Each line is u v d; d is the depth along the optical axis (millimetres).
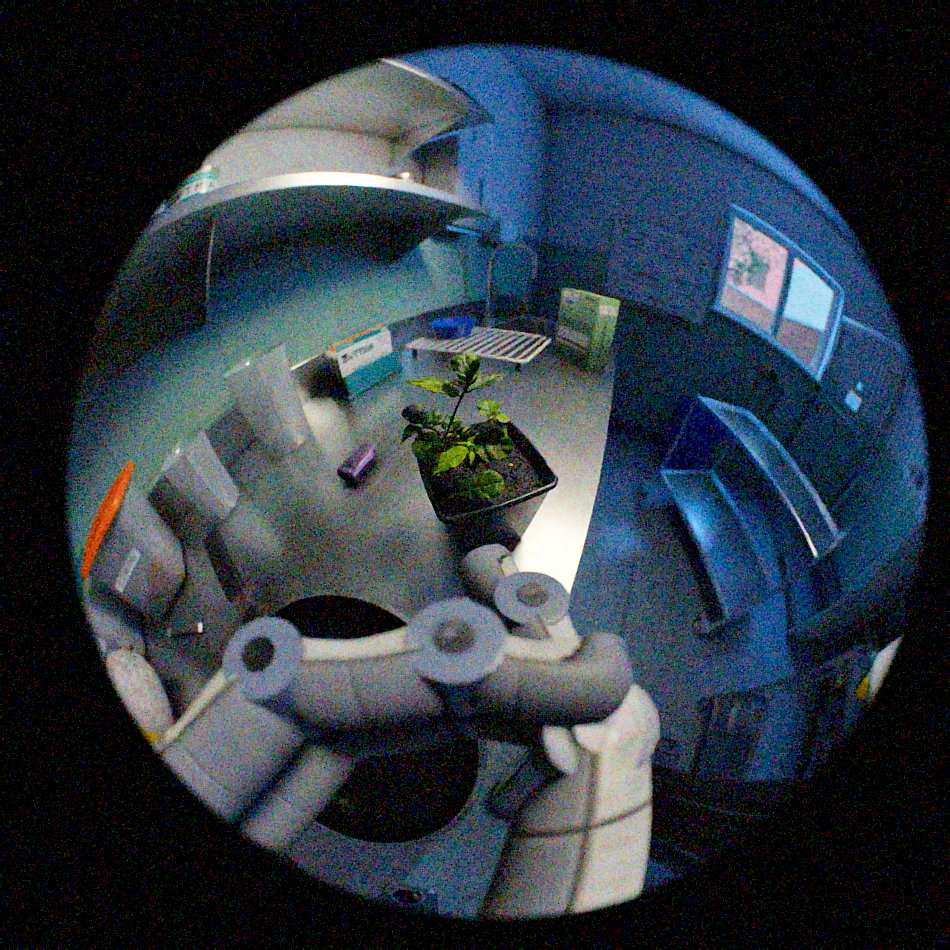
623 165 548
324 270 333
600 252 1142
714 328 1089
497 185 463
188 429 199
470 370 151
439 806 64
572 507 269
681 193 522
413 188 195
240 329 235
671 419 1650
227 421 271
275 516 237
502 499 179
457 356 156
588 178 737
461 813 53
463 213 354
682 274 964
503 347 653
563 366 568
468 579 67
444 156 275
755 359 1014
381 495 271
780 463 640
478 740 92
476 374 156
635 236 938
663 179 503
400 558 220
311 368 418
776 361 896
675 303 1133
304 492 267
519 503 166
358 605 158
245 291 202
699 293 986
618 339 1536
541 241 1224
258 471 290
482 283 908
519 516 191
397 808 59
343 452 322
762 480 1486
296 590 181
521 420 383
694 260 844
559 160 680
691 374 1407
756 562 838
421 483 286
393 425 368
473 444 154
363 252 389
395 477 291
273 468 296
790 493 510
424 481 172
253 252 164
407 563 217
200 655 89
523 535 237
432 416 182
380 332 445
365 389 457
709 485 1238
